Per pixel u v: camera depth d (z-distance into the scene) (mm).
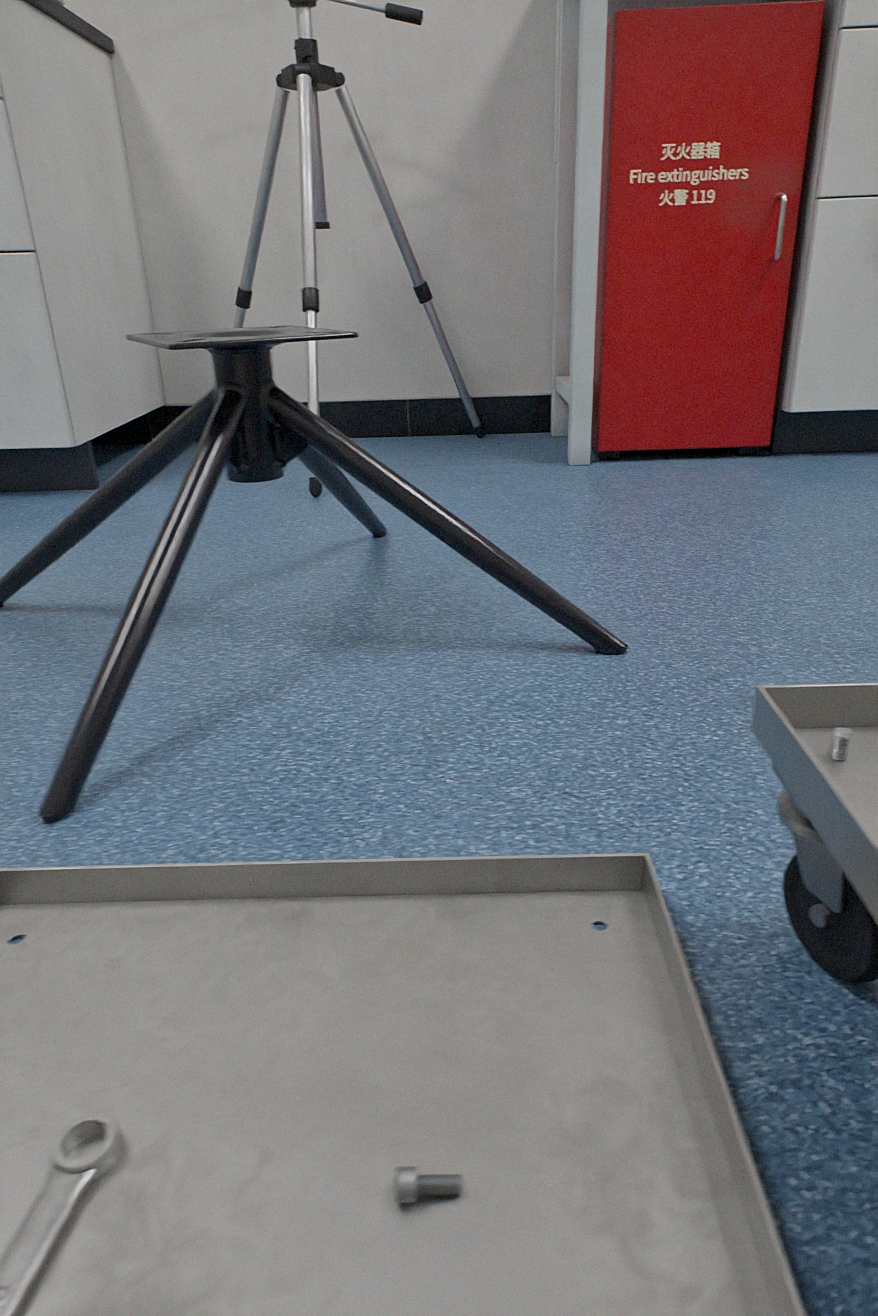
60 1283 350
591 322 1631
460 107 1839
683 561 1167
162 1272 353
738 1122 375
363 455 878
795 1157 392
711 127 1524
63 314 1547
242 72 1816
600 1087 424
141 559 1247
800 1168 387
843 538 1239
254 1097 424
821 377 1655
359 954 510
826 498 1445
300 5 1560
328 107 1840
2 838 633
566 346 1957
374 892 556
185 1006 478
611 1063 436
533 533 1311
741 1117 411
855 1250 356
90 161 1685
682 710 781
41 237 1474
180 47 1800
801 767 427
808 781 419
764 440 1736
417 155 1874
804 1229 364
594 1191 377
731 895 552
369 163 1707
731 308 1639
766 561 1156
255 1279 349
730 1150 382
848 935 465
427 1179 374
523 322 2006
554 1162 389
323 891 556
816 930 489
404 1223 367
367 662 896
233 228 1931
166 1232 367
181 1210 375
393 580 1131
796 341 1648
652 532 1296
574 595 1060
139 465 938
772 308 1639
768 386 1695
